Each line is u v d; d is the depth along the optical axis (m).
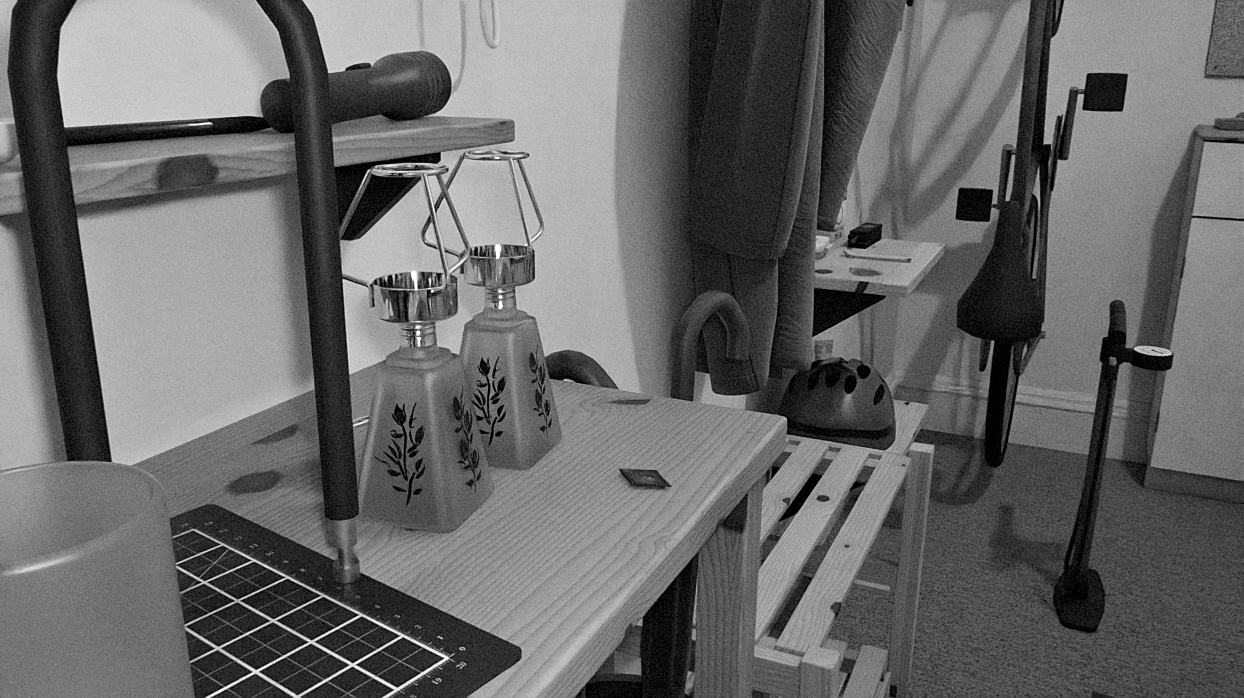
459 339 0.871
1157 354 1.859
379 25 0.724
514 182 0.533
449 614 0.417
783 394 1.747
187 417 0.611
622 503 0.529
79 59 0.516
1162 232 2.611
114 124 0.498
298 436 0.618
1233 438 2.432
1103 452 1.956
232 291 0.631
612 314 1.150
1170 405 2.475
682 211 1.306
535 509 0.521
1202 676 1.803
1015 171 2.034
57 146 0.343
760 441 0.615
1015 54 2.658
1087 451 2.809
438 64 0.682
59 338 0.357
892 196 2.651
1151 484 2.588
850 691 1.473
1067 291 2.748
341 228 0.481
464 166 0.844
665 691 0.964
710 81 1.180
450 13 0.799
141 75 0.551
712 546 0.661
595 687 1.024
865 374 1.728
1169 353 1.866
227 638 0.399
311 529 0.497
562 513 0.517
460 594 0.439
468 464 0.508
